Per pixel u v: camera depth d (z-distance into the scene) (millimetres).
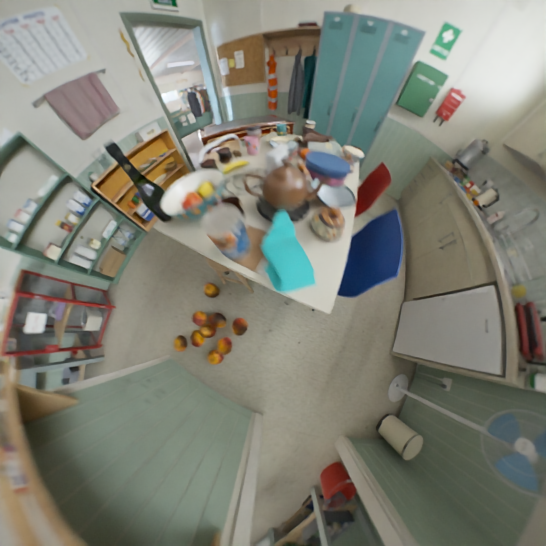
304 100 864
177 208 364
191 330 940
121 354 794
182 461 189
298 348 908
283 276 285
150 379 506
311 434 636
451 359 314
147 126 579
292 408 738
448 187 536
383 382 755
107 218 799
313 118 919
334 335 932
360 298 1023
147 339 884
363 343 896
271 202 313
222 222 238
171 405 439
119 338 851
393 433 427
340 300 1022
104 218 764
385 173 481
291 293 307
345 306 1005
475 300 287
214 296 971
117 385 306
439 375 493
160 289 1051
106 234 788
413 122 533
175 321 958
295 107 981
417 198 1001
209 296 954
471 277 343
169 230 377
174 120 2176
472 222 345
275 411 730
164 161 1108
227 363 864
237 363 867
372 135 796
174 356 855
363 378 791
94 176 448
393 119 643
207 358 791
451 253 526
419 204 963
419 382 634
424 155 739
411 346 647
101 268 888
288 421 694
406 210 1216
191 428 371
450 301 459
